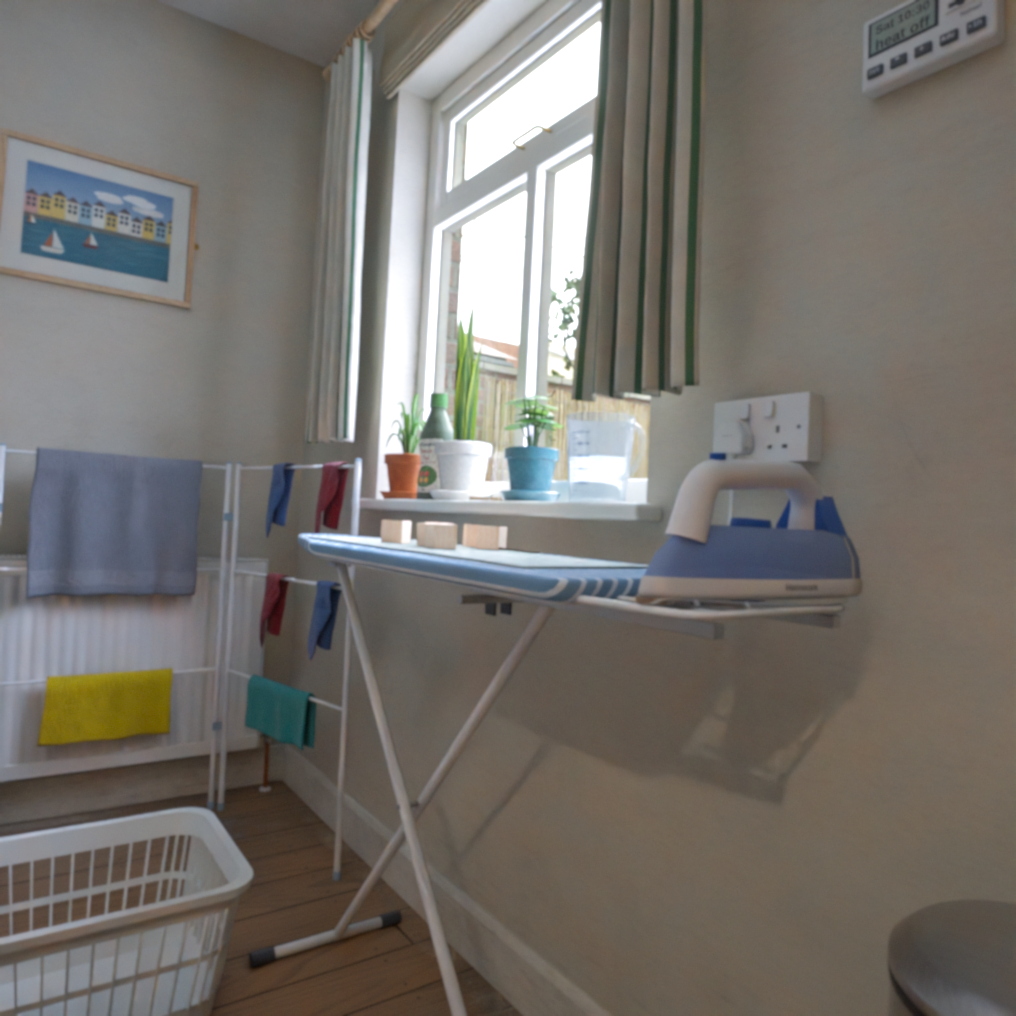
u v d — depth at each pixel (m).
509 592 0.786
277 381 2.427
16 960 1.065
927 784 0.799
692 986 1.043
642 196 1.057
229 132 2.327
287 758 2.405
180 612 2.164
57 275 2.052
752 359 1.019
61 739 1.936
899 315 0.853
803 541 0.742
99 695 1.989
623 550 1.207
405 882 1.715
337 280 1.956
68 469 1.936
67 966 1.104
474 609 1.562
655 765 1.124
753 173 1.033
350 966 1.450
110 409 2.140
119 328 2.151
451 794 1.598
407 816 1.231
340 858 1.796
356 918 1.626
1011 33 0.767
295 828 2.072
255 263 2.380
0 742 1.905
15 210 1.991
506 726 1.446
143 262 2.181
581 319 1.129
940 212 0.820
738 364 1.038
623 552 1.206
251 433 2.379
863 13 0.907
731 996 0.988
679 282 0.976
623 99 1.094
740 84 1.059
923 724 0.807
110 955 1.424
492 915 1.449
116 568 2.008
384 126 2.080
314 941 1.496
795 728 0.935
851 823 0.867
